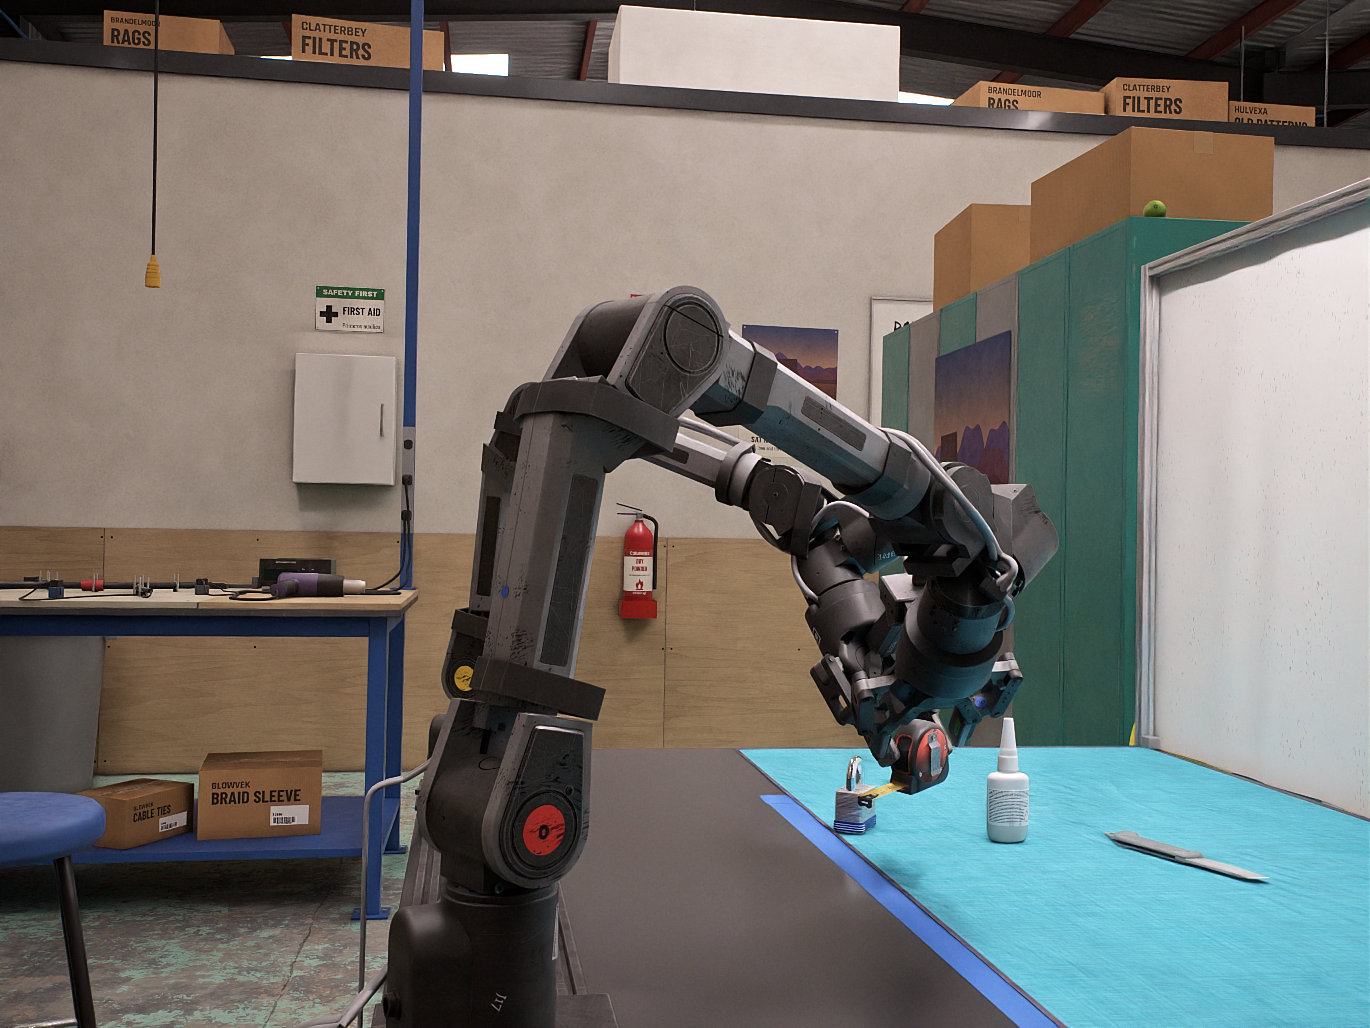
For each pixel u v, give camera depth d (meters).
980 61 12.710
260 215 5.785
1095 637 2.970
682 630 6.023
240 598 3.639
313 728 5.783
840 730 6.123
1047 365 3.258
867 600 1.204
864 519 1.223
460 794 0.706
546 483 0.720
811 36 6.463
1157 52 12.951
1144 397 1.945
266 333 5.782
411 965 0.676
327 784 5.524
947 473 0.915
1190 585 1.859
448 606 5.873
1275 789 1.637
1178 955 0.975
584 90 5.985
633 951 0.958
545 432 0.728
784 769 1.687
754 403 0.806
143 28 6.071
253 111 5.787
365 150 5.854
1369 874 1.228
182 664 5.708
